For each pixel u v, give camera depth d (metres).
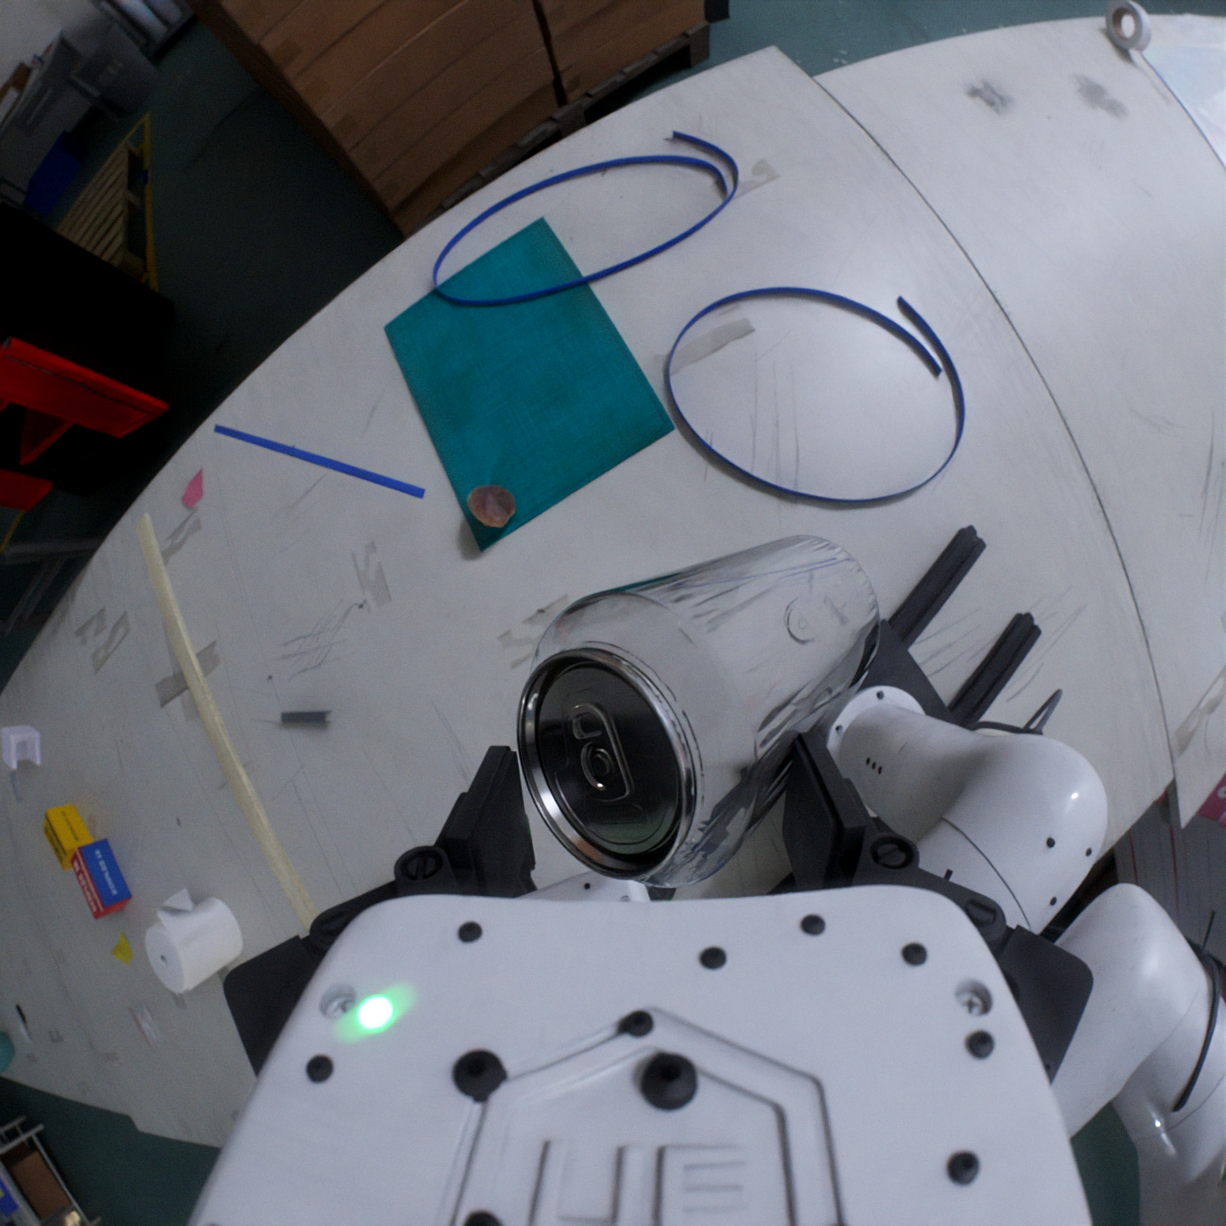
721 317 0.575
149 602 0.789
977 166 0.480
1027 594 0.465
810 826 0.107
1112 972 0.128
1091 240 0.425
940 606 0.471
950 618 0.493
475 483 0.636
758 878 0.534
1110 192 0.405
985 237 0.481
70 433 1.683
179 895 0.674
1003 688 0.469
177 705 0.759
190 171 1.927
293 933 0.683
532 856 0.355
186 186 1.919
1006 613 0.472
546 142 1.426
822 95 0.543
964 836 0.218
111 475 1.795
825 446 0.539
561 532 0.611
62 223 2.124
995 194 0.474
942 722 0.347
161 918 0.612
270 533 0.718
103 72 1.864
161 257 1.907
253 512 0.729
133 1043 0.808
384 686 0.658
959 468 0.495
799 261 0.552
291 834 0.687
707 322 0.579
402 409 0.672
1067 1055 0.122
